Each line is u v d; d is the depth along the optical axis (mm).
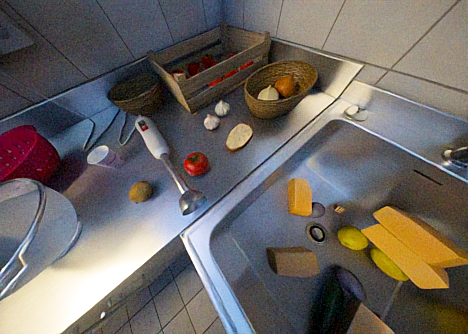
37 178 313
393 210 340
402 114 310
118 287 235
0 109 360
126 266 236
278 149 337
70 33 352
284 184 556
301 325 352
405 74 279
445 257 260
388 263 353
